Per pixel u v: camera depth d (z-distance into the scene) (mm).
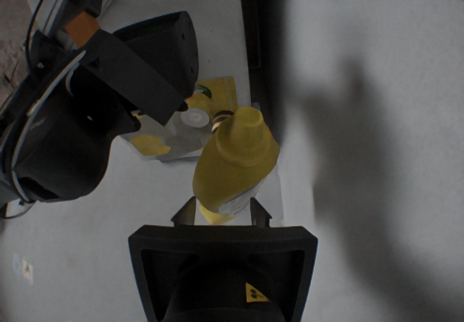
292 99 413
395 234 94
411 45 57
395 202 98
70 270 629
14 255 649
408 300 61
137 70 93
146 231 87
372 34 90
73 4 70
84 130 85
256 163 129
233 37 360
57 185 75
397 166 96
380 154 117
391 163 103
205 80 470
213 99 532
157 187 820
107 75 82
